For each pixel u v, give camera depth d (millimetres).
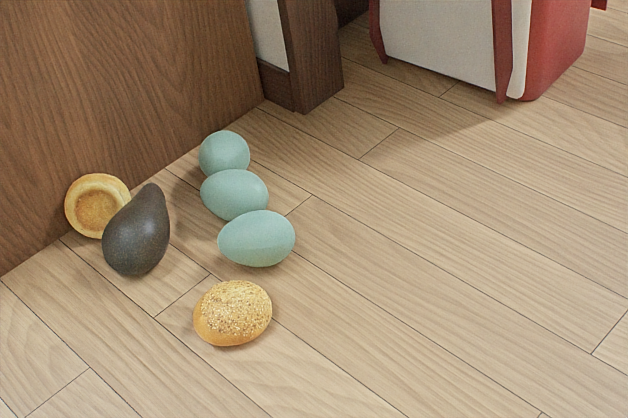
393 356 705
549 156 875
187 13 861
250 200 817
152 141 906
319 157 921
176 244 842
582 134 896
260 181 833
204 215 871
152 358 735
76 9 761
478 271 766
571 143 887
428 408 662
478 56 925
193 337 747
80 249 854
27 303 805
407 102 979
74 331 770
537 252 774
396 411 664
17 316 793
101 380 723
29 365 746
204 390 702
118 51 818
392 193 861
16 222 820
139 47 835
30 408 710
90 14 775
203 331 725
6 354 759
